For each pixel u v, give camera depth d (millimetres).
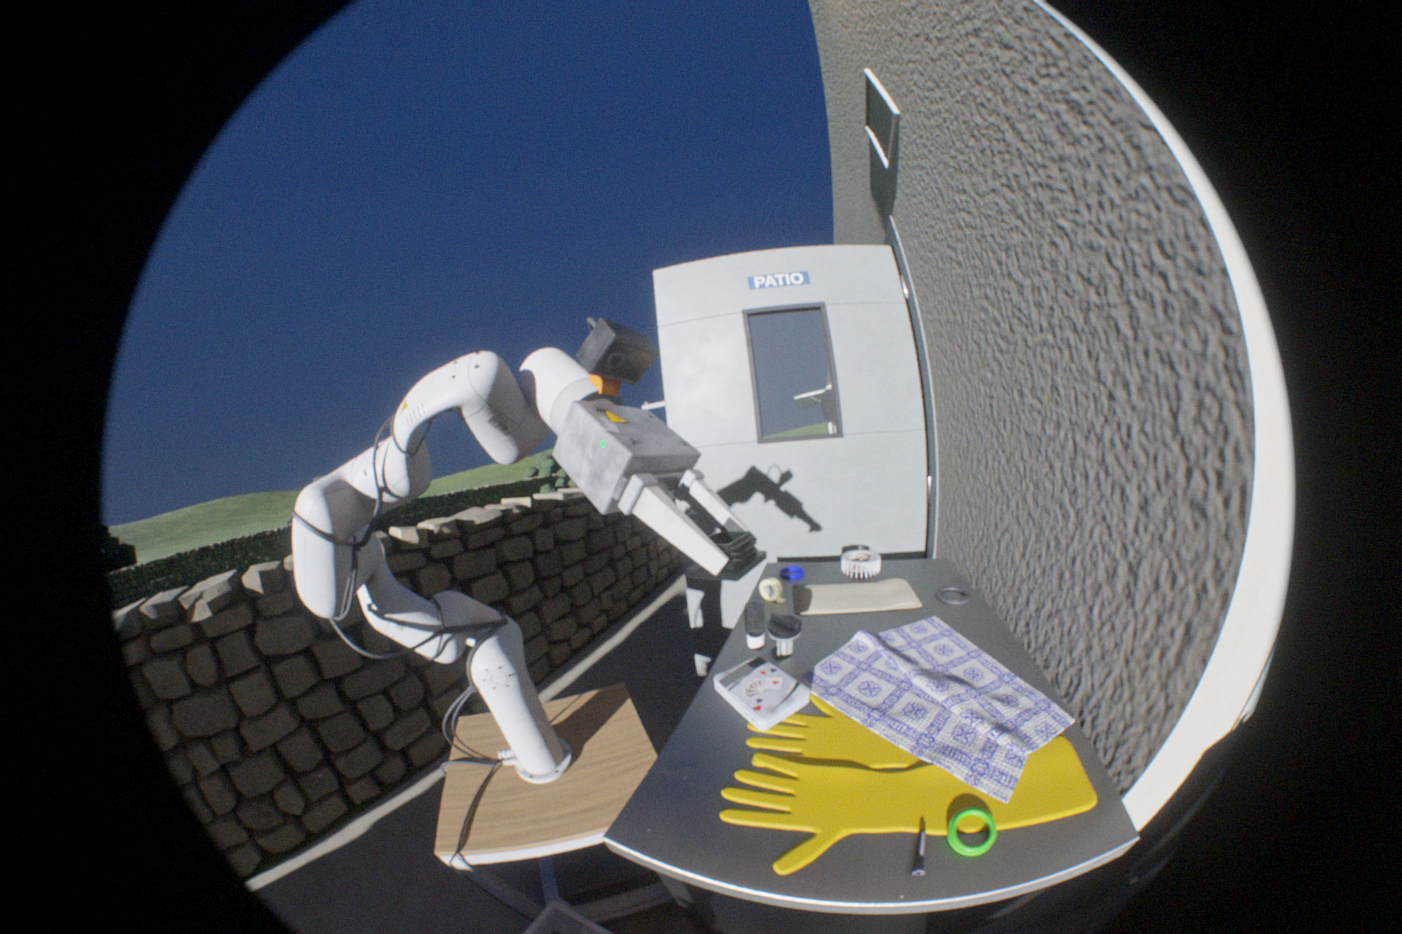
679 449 284
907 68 219
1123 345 135
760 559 243
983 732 231
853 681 419
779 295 1039
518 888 415
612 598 2439
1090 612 214
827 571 876
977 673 339
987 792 157
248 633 335
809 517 1139
